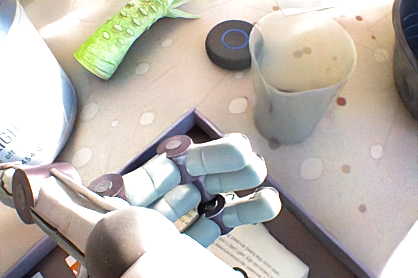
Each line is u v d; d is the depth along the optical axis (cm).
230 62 22.9
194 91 23.6
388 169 20.1
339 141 21.2
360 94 22.6
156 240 6.3
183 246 6.2
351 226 18.8
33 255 17.8
